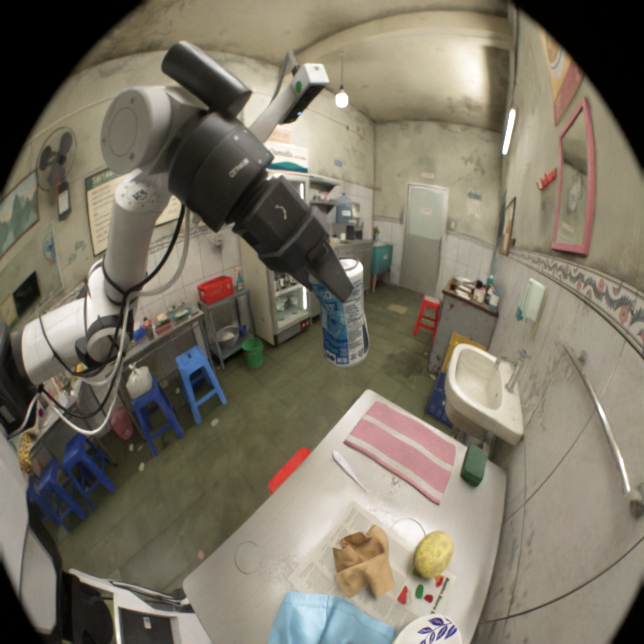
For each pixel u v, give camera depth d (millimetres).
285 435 1495
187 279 1710
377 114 2372
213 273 1930
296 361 2172
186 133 83
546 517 197
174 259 1516
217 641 194
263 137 130
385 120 2549
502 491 393
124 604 148
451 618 220
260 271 1947
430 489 433
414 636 207
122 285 163
